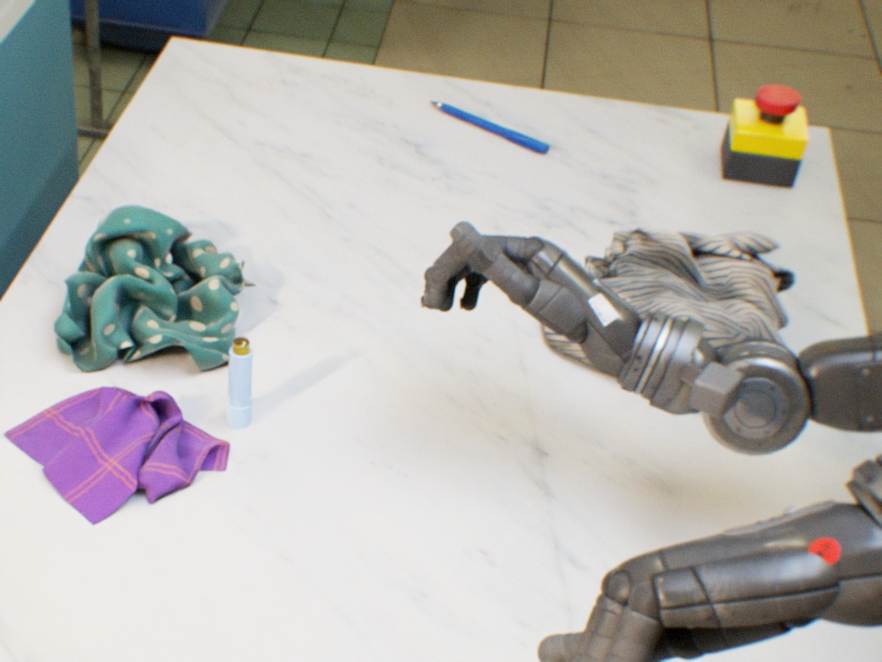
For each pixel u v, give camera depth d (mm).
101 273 1120
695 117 1444
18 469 974
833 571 469
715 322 1064
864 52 3383
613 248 1169
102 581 896
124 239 1130
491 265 904
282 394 1055
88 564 907
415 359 1099
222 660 851
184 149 1337
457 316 1147
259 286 1165
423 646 869
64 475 959
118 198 1261
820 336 1152
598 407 1064
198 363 1056
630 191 1320
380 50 3262
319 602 892
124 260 1104
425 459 1006
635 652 483
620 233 1174
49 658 845
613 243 1180
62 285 1150
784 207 1311
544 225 1265
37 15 1393
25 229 1461
